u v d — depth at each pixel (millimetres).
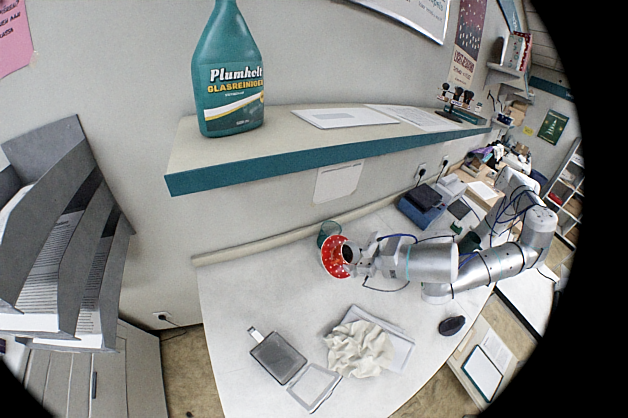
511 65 485
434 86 556
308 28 332
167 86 315
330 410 251
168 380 725
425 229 711
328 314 486
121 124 317
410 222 777
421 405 470
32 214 140
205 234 570
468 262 316
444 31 400
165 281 651
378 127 304
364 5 311
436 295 335
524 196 297
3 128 183
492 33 491
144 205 439
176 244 554
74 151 254
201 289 560
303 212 673
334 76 417
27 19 119
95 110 279
